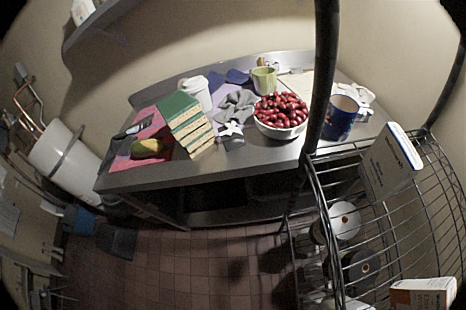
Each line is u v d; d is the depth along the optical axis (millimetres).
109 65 557
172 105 346
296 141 372
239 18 485
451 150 109
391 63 257
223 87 622
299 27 503
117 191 451
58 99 584
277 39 567
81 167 814
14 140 616
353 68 473
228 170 368
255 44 594
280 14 460
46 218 1169
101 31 320
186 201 1131
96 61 509
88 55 460
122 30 430
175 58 621
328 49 103
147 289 894
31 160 425
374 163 152
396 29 161
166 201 1145
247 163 366
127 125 666
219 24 505
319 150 341
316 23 91
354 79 497
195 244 1103
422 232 198
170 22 465
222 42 581
